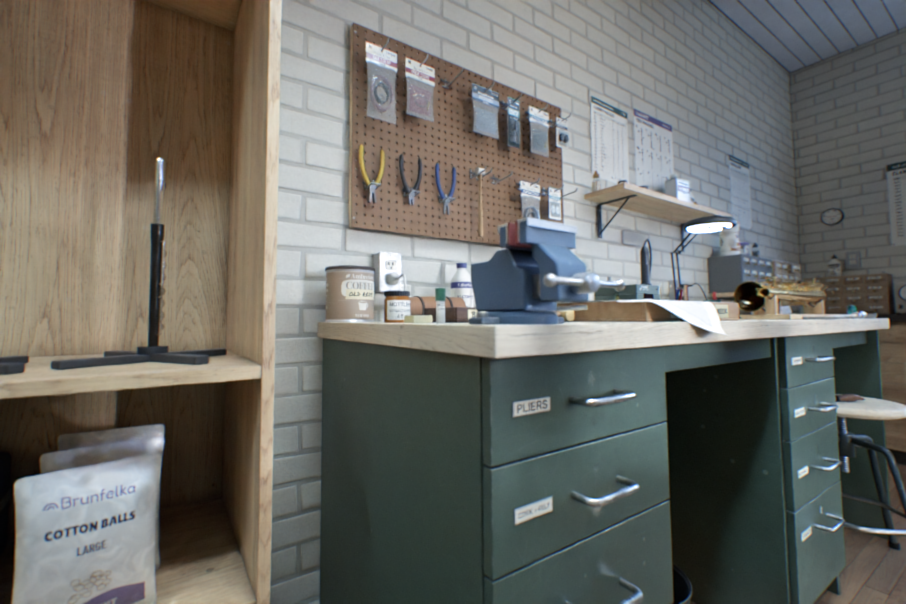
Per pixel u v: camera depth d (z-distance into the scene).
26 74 0.798
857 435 1.554
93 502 0.528
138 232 0.883
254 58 0.748
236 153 0.914
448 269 1.357
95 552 0.522
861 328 1.428
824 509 1.214
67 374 0.527
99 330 0.839
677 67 2.292
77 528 0.515
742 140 2.737
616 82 1.958
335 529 0.984
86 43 0.851
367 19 1.242
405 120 1.257
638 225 1.993
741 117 2.748
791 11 2.646
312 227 1.118
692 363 0.890
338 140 1.172
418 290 1.292
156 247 0.696
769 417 1.128
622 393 0.667
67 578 0.505
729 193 2.576
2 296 0.764
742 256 2.231
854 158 2.986
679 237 2.208
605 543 0.650
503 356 0.512
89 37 0.854
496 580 0.528
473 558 0.553
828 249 3.089
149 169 0.900
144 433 0.739
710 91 2.503
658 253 2.082
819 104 3.157
